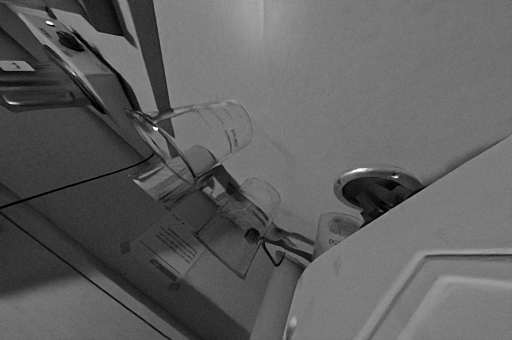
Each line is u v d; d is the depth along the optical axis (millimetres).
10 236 237
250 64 103
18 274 226
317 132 108
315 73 84
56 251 257
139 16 145
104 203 350
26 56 395
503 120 58
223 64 116
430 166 82
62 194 317
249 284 462
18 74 196
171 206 190
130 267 326
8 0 215
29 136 328
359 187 118
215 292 398
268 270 524
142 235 363
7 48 379
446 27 52
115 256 320
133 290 301
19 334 205
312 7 68
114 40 188
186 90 168
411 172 89
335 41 71
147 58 181
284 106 110
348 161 109
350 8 61
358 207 124
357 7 60
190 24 110
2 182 278
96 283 266
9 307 210
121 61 215
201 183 231
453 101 62
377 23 60
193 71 141
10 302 212
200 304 368
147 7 145
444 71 58
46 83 215
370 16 60
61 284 244
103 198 354
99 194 353
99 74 225
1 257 224
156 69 200
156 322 287
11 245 234
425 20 53
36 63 212
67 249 265
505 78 52
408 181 87
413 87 66
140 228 368
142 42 164
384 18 58
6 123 316
